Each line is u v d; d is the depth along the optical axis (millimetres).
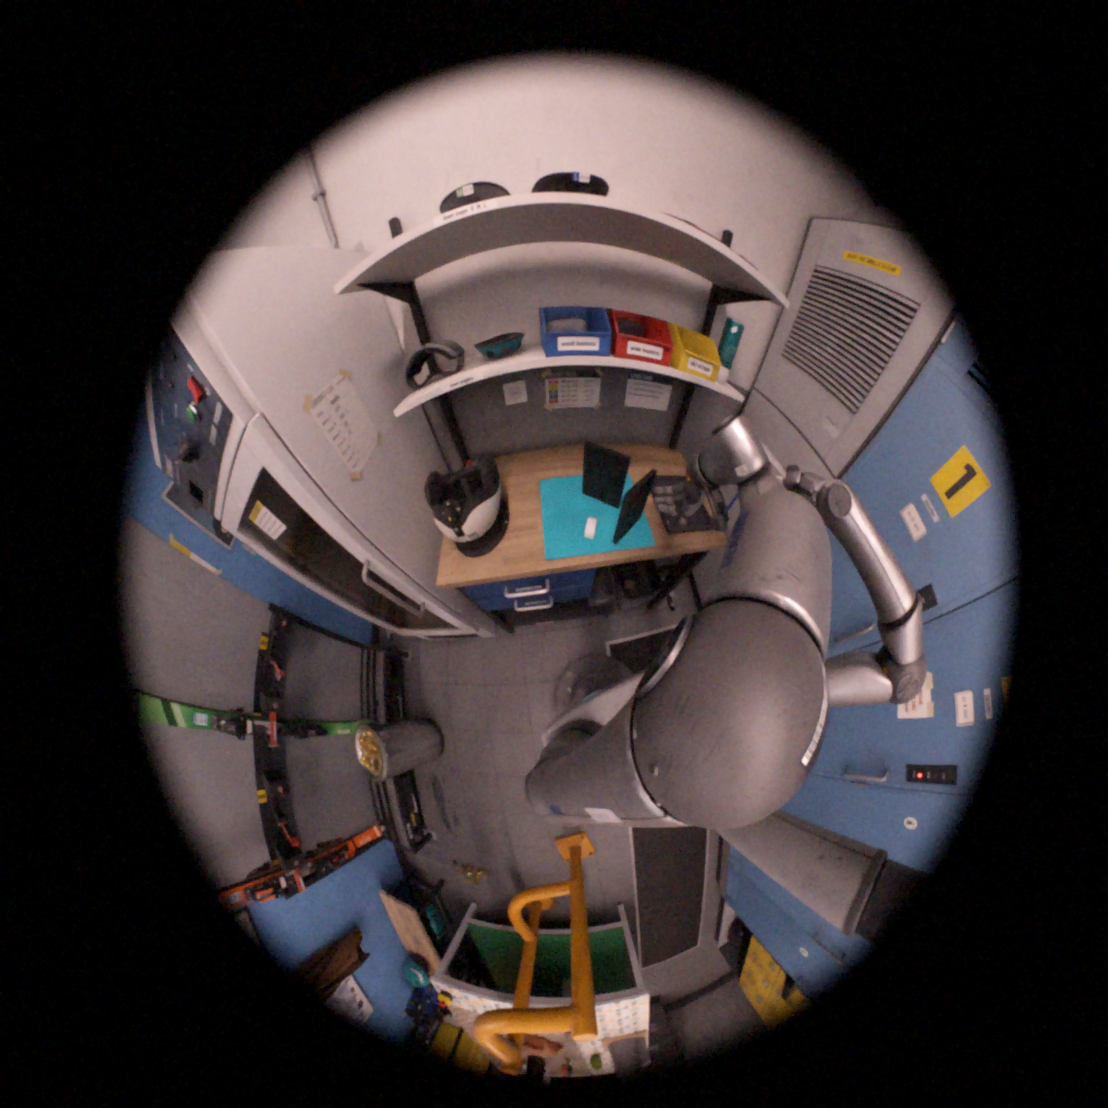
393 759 517
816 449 282
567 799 110
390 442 377
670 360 322
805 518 51
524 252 180
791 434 377
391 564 418
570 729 418
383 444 348
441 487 512
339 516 230
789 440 398
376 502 351
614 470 559
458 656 1268
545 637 1337
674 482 729
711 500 255
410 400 307
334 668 690
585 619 1384
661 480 728
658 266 203
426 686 1157
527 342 444
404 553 480
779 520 60
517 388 578
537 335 428
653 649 1283
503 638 1332
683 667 57
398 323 228
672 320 360
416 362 301
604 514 658
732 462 184
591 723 433
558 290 301
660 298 300
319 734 300
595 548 608
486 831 710
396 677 1070
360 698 804
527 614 1212
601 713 458
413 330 274
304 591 537
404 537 482
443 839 601
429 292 197
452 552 616
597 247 177
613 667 1204
